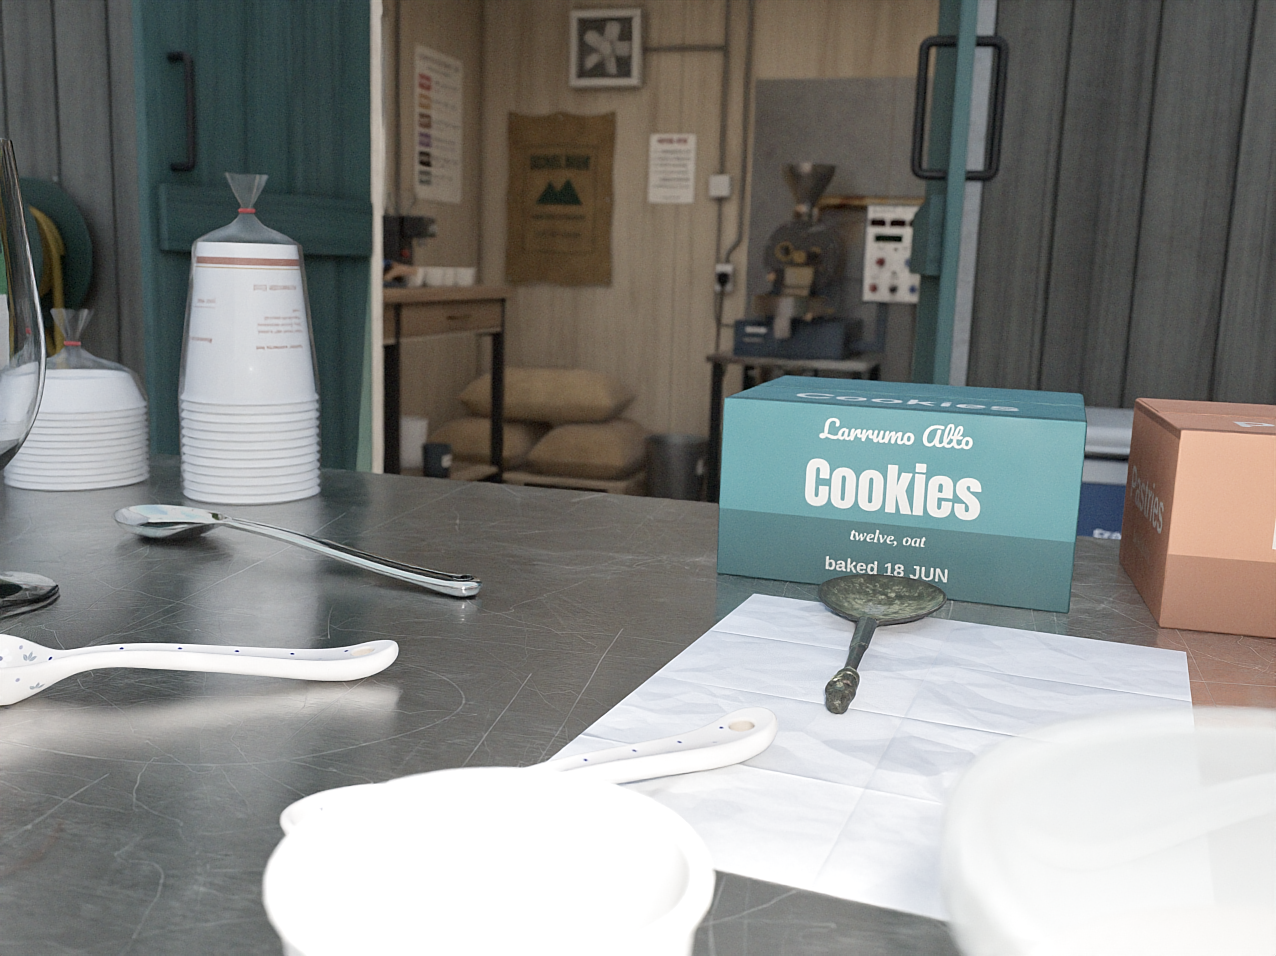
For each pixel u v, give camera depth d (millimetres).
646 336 5660
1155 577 541
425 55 5164
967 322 2268
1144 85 2123
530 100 5650
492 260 5827
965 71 1657
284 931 156
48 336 2877
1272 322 2121
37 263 2632
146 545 612
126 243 2786
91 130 2767
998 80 1700
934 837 323
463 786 201
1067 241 2198
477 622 501
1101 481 1862
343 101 2470
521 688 425
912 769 366
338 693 415
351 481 800
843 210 5307
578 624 502
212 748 366
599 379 5250
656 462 4968
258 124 2274
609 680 436
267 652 424
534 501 754
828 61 5234
